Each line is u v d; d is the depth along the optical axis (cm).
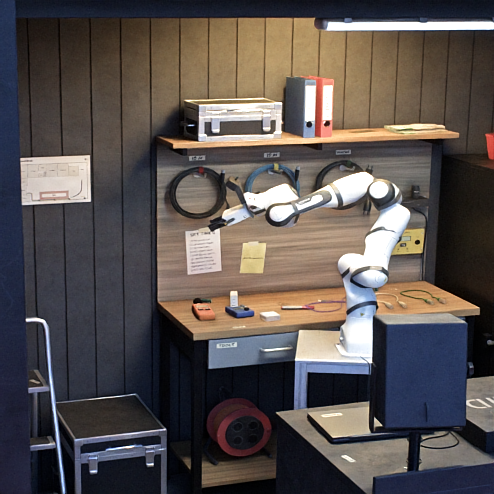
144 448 484.0
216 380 540.9
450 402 321.9
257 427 515.4
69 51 481.9
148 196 508.3
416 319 325.1
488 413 366.5
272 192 473.8
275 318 494.1
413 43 530.4
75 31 480.6
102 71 488.3
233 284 530.0
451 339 319.9
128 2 264.2
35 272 500.8
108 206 503.6
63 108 486.9
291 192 472.1
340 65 521.7
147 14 266.2
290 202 464.1
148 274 517.3
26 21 473.6
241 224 523.9
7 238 165.3
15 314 168.5
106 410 505.4
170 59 496.3
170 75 498.0
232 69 506.1
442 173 550.3
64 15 260.4
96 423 490.9
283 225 465.3
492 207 513.2
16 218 165.0
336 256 543.2
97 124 493.2
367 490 327.0
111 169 500.0
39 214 494.9
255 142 491.8
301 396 456.0
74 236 502.1
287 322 491.8
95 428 485.5
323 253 540.6
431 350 319.7
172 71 497.9
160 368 527.8
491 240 516.0
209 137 486.7
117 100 493.4
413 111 538.9
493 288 517.6
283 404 555.5
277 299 526.1
